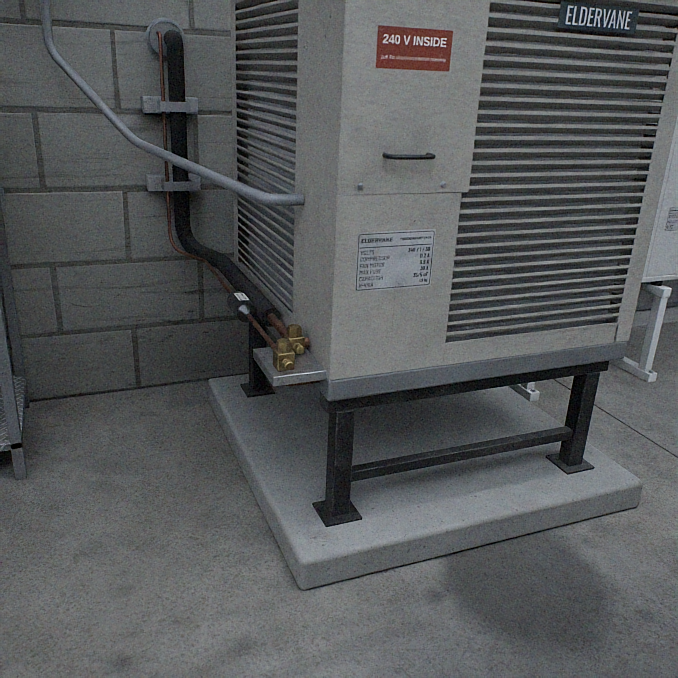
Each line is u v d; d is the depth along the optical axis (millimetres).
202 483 1598
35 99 1675
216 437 1799
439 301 1239
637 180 1397
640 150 1289
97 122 1746
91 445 1735
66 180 1767
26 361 1894
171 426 1843
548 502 1459
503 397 1928
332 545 1295
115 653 1129
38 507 1487
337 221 1106
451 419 1791
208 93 1822
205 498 1543
